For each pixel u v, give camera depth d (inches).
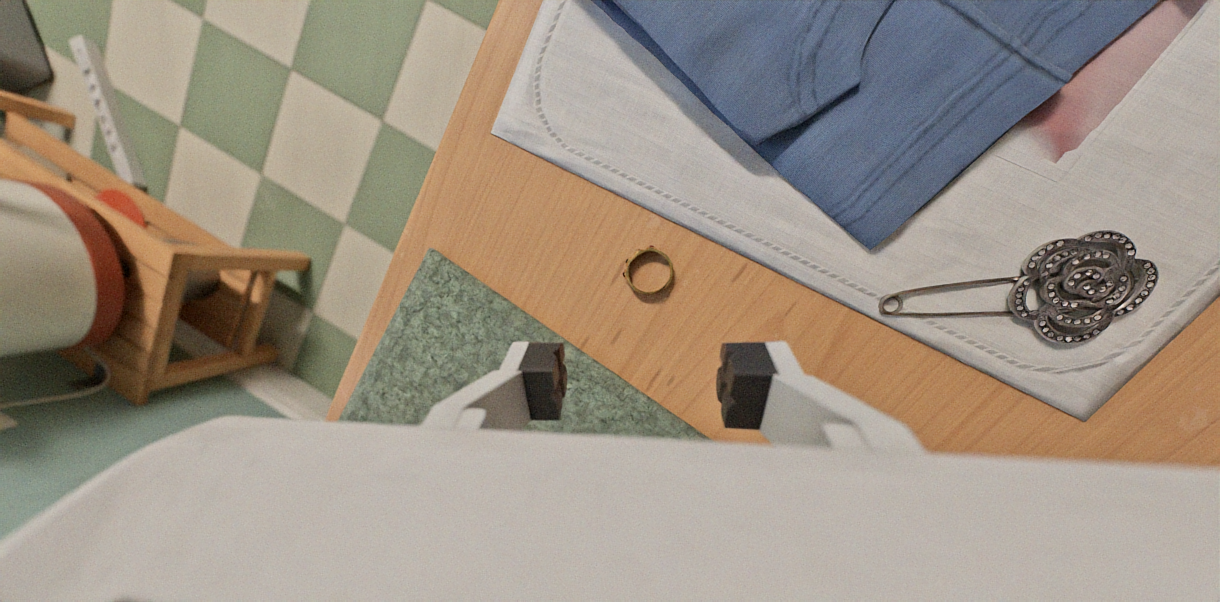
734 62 5.76
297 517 2.50
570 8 6.44
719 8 5.70
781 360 3.73
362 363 8.86
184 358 46.86
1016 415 6.47
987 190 5.87
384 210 44.88
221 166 47.94
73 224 30.79
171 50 45.86
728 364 3.90
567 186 7.11
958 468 2.20
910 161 5.84
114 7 46.12
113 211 34.16
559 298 7.60
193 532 2.51
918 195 5.91
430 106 41.24
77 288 30.69
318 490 2.66
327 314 49.57
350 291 48.15
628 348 7.54
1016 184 5.79
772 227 6.55
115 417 36.37
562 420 7.95
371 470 2.74
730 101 5.83
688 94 6.38
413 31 39.92
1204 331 5.74
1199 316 5.72
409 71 40.88
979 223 5.98
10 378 34.71
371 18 40.47
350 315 48.91
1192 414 5.99
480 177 7.39
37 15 48.50
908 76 5.63
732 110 5.85
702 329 7.18
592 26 6.44
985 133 5.60
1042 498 1.99
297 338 51.33
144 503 2.75
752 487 2.25
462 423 3.48
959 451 6.76
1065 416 6.33
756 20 5.70
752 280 6.83
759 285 6.82
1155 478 2.02
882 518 2.01
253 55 43.96
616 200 6.99
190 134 47.84
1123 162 5.49
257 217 48.51
